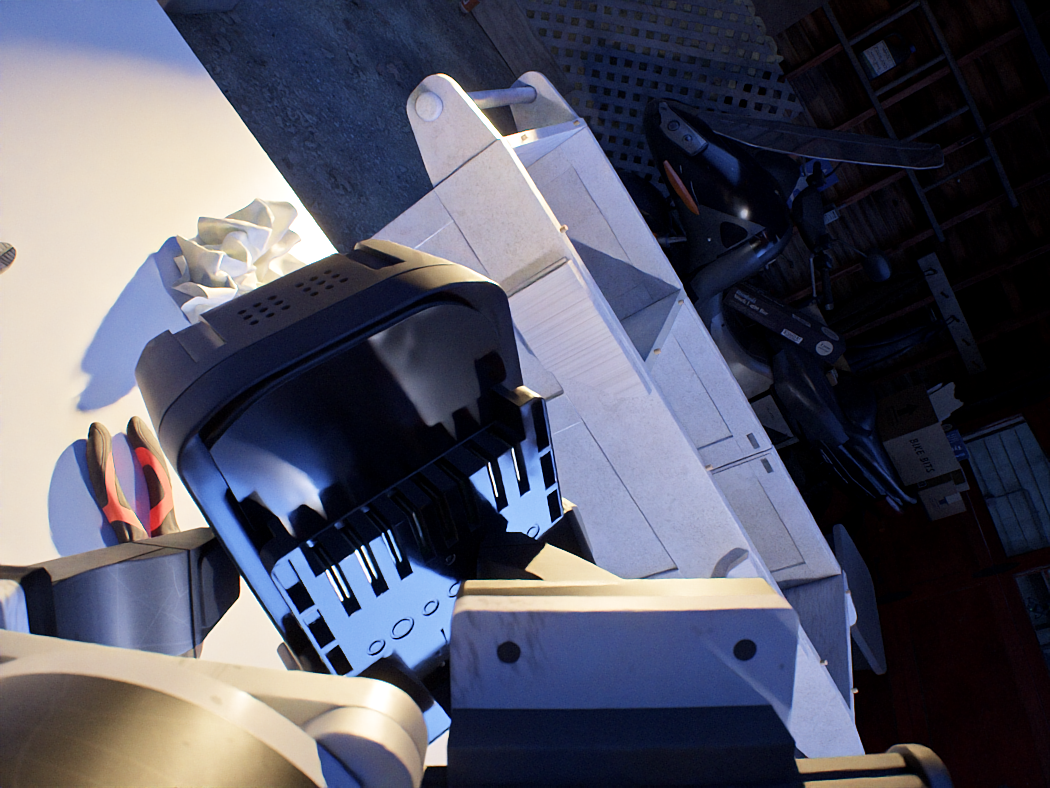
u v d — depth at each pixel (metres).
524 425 0.145
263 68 1.943
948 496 2.943
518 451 0.149
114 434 0.461
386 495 0.140
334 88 2.207
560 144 1.213
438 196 0.925
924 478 2.910
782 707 0.081
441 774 0.076
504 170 0.876
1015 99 3.385
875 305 4.000
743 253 2.489
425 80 0.863
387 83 2.495
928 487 2.952
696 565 1.037
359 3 2.551
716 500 0.975
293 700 0.062
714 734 0.075
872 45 3.394
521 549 0.139
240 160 0.668
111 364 0.479
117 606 0.123
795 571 1.413
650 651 0.080
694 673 0.080
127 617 0.124
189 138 0.624
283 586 0.125
